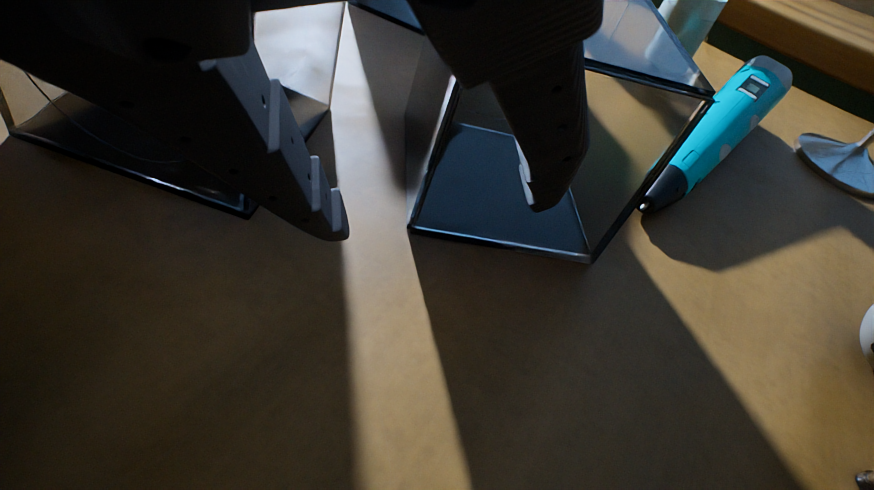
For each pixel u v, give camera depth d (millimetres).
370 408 147
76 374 132
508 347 175
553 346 180
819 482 175
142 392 133
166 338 144
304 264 173
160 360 140
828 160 331
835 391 206
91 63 66
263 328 154
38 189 164
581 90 88
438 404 154
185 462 126
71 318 141
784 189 304
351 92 246
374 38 285
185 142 85
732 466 169
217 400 137
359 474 135
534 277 200
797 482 173
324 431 140
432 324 172
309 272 172
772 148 336
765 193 295
